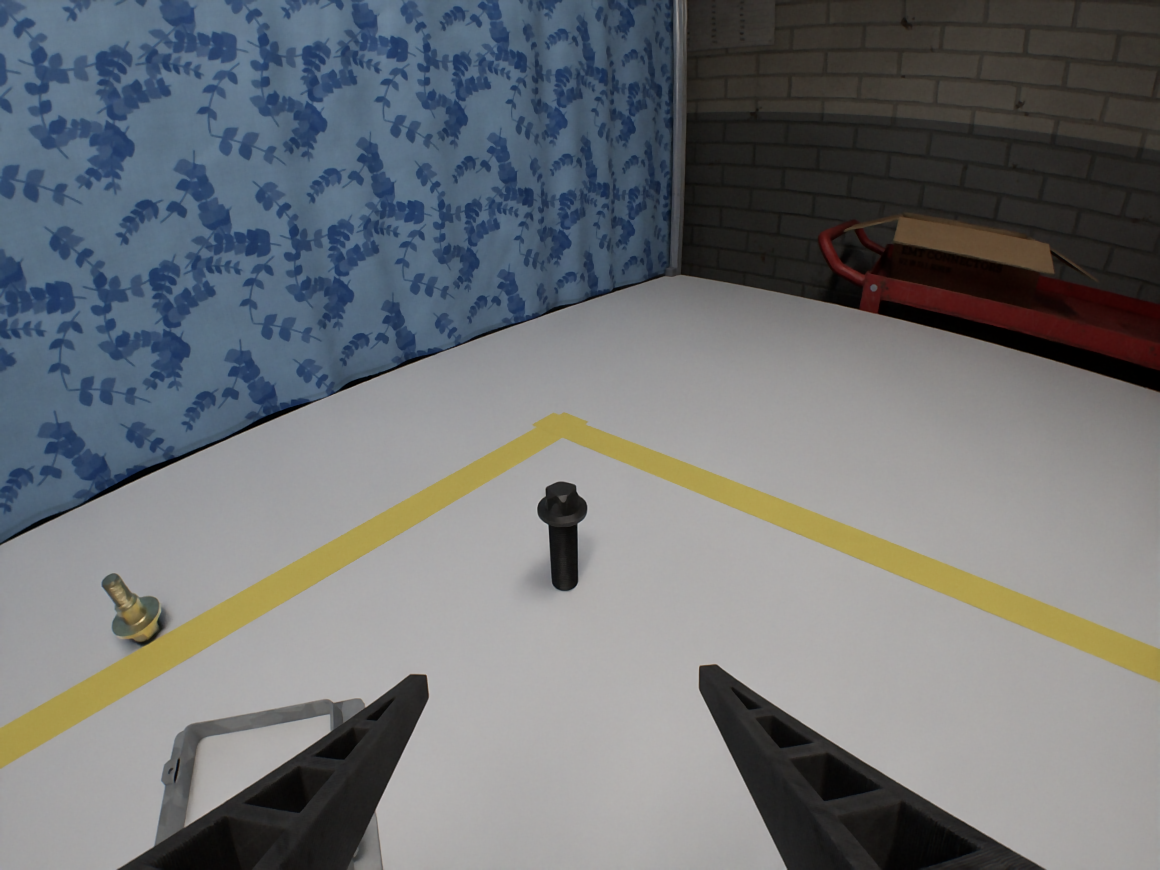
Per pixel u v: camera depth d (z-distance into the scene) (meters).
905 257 0.861
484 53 0.532
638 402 0.490
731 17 1.219
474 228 0.626
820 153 1.258
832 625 0.243
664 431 0.438
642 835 0.162
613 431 0.442
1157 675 0.170
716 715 0.085
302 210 0.451
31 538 0.316
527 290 0.726
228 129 0.369
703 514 0.336
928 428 0.423
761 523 0.323
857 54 1.058
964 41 0.872
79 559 0.297
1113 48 0.660
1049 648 0.203
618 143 0.785
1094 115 0.750
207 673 0.225
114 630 0.227
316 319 0.500
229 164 0.383
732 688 0.086
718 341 0.641
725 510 0.338
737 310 0.772
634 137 0.800
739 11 1.195
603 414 0.470
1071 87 0.758
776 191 1.401
